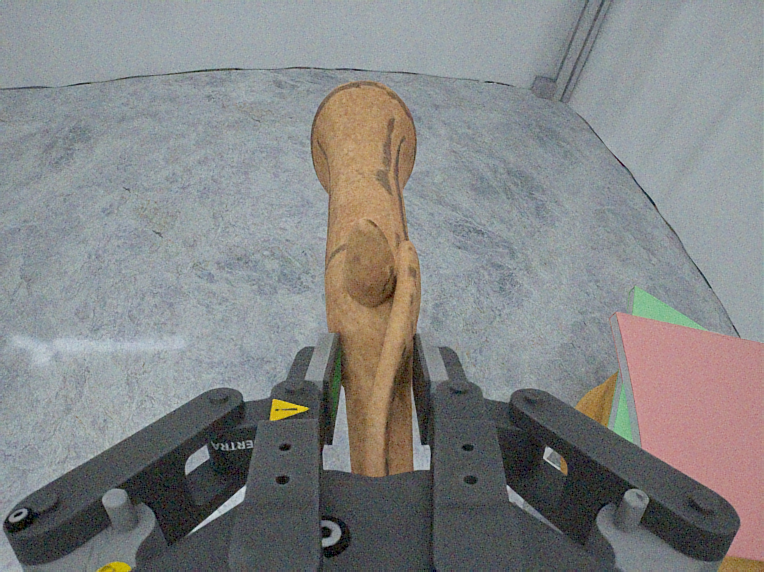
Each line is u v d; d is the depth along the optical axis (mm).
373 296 135
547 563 51
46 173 447
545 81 766
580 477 76
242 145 527
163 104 573
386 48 694
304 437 75
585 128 739
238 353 347
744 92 421
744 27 415
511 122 685
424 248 457
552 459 328
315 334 371
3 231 379
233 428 93
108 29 546
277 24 619
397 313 131
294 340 364
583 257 494
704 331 280
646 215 588
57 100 559
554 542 55
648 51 562
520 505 287
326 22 635
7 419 265
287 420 81
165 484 74
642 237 548
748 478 204
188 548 53
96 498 58
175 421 85
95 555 54
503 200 536
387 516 63
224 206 452
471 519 52
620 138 671
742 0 418
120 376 313
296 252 426
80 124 521
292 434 76
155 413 301
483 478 64
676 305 472
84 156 476
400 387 143
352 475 75
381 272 129
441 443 74
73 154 476
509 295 435
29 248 372
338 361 134
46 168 453
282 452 70
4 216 392
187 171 480
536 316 423
